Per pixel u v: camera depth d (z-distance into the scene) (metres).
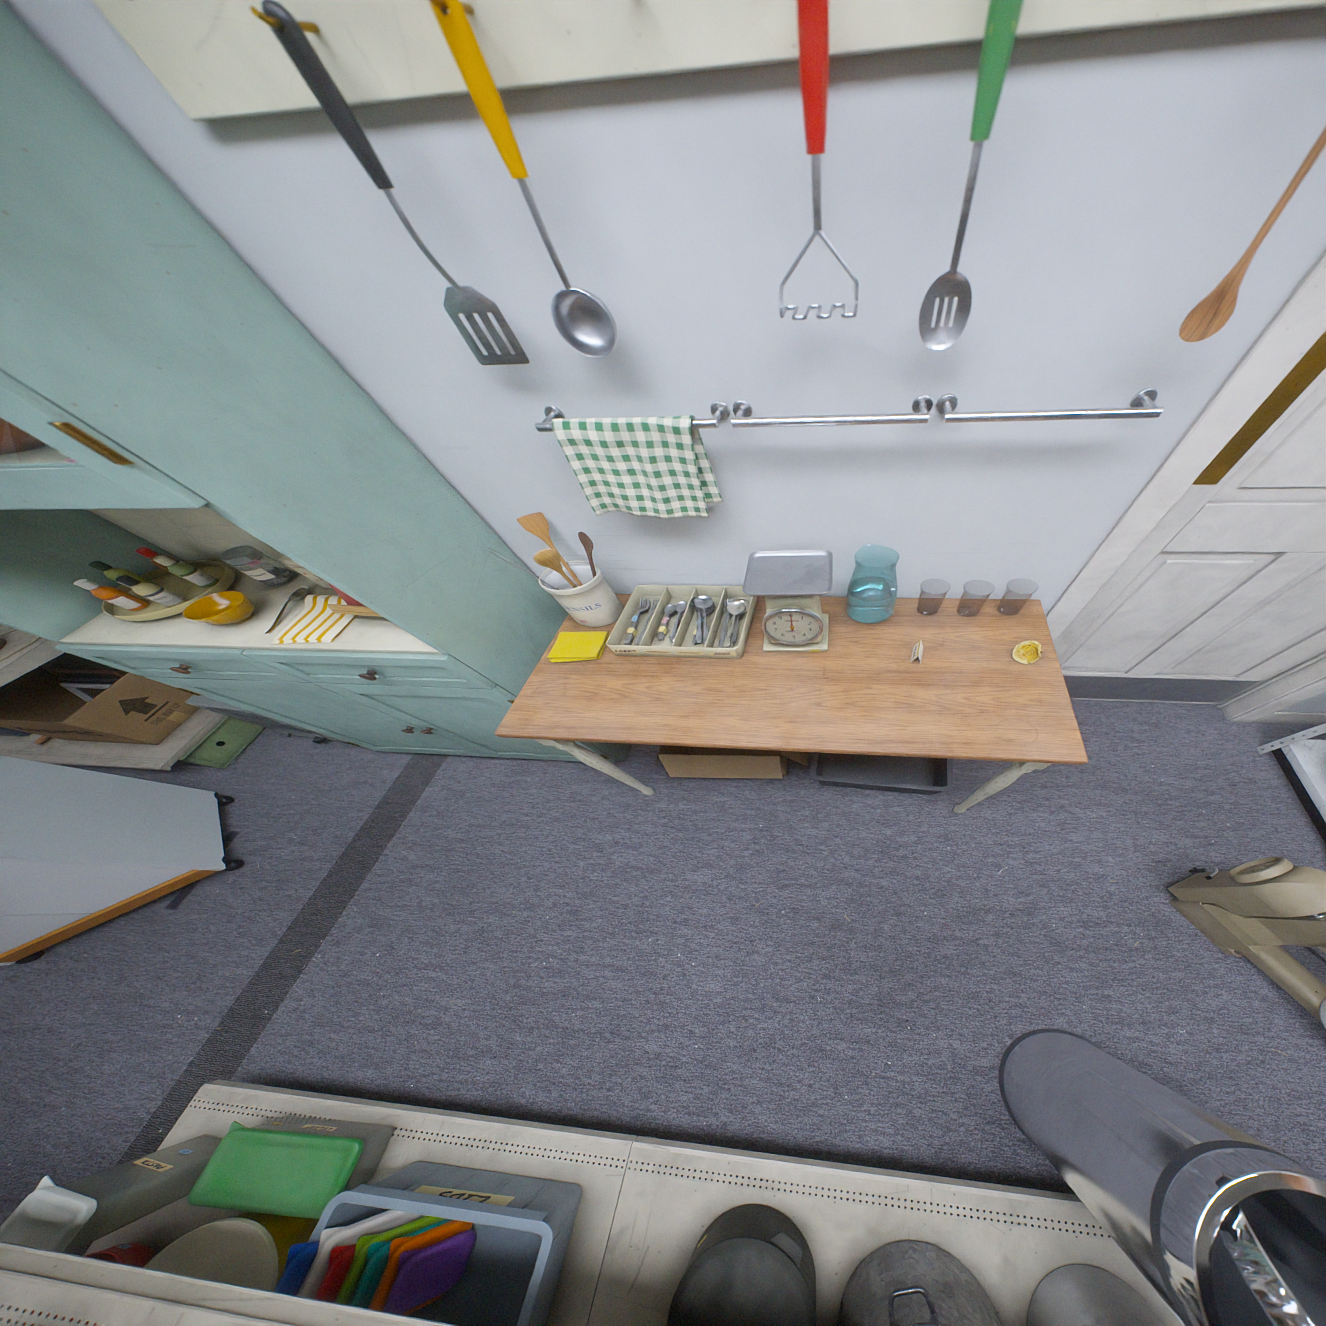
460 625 0.940
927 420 0.662
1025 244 0.519
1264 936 1.099
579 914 1.383
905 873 1.402
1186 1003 1.168
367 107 0.460
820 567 0.877
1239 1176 0.562
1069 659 1.483
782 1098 1.100
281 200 0.530
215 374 0.562
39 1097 1.183
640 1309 0.820
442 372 0.701
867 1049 1.148
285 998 1.290
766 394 0.697
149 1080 1.192
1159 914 1.295
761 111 0.444
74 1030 1.271
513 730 0.933
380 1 0.395
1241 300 0.552
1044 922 1.299
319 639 0.946
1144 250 0.517
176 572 1.022
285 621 1.000
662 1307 0.820
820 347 0.632
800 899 1.373
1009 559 0.987
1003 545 0.950
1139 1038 1.131
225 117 0.464
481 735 1.433
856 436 0.750
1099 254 0.523
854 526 0.931
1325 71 0.401
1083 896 1.335
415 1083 1.157
